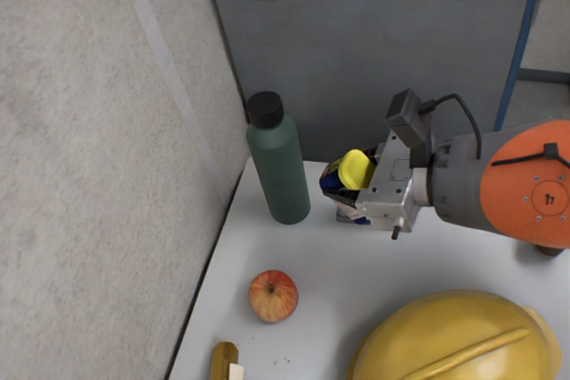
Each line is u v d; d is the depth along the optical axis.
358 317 0.608
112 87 0.459
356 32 0.641
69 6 0.375
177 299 0.662
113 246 0.492
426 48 0.631
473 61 0.624
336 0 0.604
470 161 0.394
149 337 0.586
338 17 0.627
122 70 0.472
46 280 0.388
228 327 0.633
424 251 0.653
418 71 0.670
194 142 0.666
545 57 1.738
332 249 0.685
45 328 0.389
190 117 0.642
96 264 0.463
